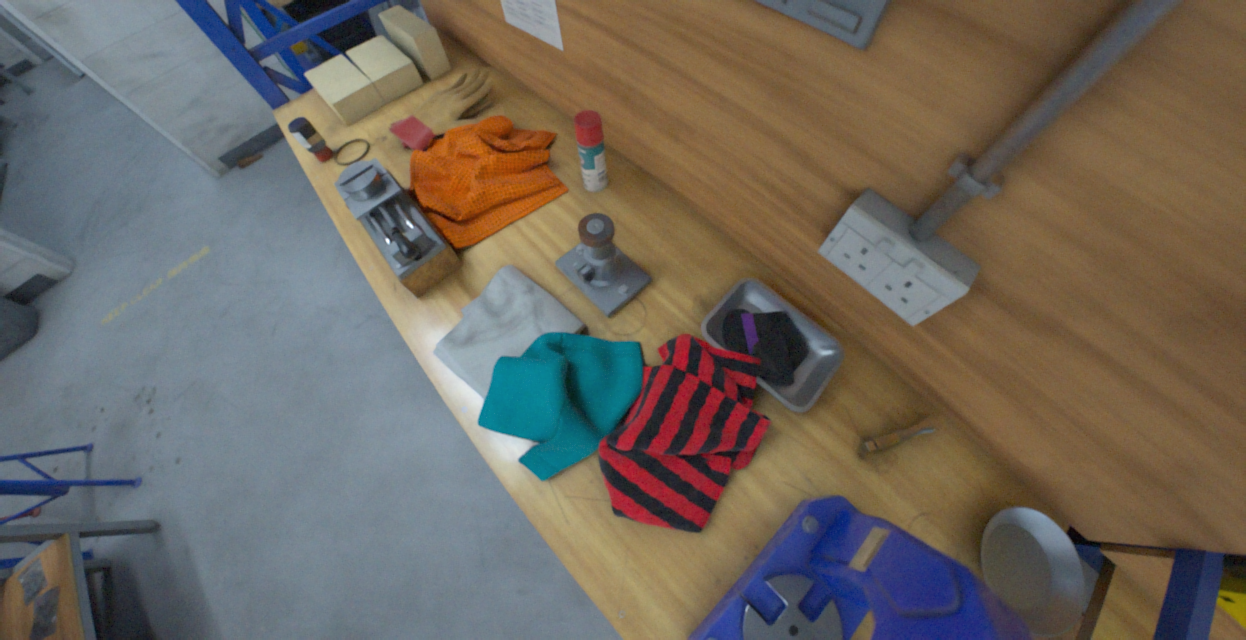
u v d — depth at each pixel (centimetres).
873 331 52.2
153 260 178.6
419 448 134.4
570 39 61.3
